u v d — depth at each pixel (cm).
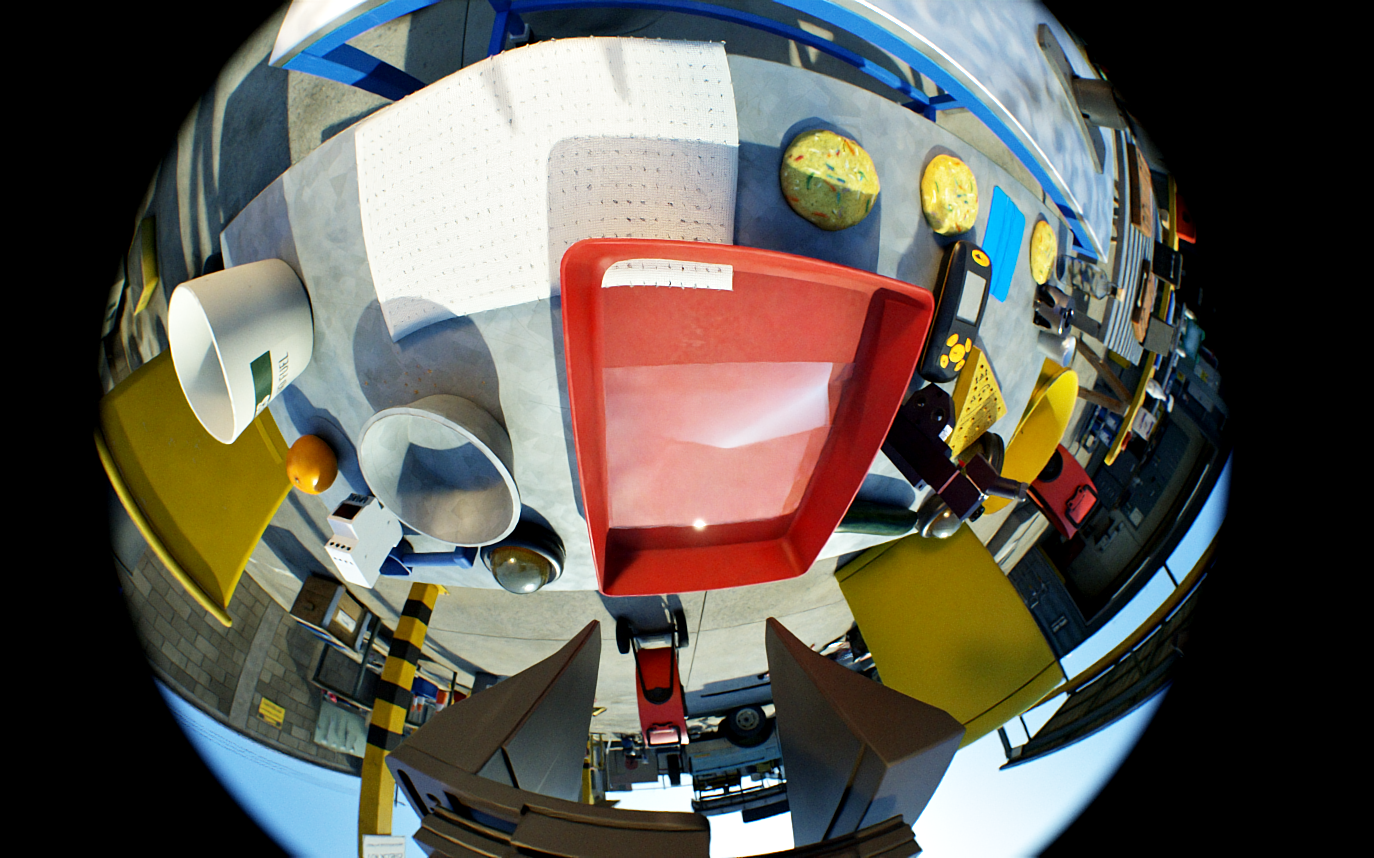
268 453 41.7
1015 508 196.5
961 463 18.9
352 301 15.8
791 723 6.6
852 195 15.0
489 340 19.4
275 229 10.4
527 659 213.9
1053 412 42.7
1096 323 25.5
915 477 22.2
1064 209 12.9
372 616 175.7
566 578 35.2
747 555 33.1
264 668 122.4
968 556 111.2
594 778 651.6
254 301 9.1
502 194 14.2
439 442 22.8
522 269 16.9
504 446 21.4
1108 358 108.5
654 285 18.2
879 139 13.5
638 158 14.1
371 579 21.4
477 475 25.0
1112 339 24.1
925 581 124.0
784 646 8.2
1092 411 138.7
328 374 18.2
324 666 230.9
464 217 14.5
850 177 14.3
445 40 29.9
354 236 13.4
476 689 227.5
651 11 35.0
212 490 22.6
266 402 12.4
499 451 20.0
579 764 6.5
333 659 255.2
